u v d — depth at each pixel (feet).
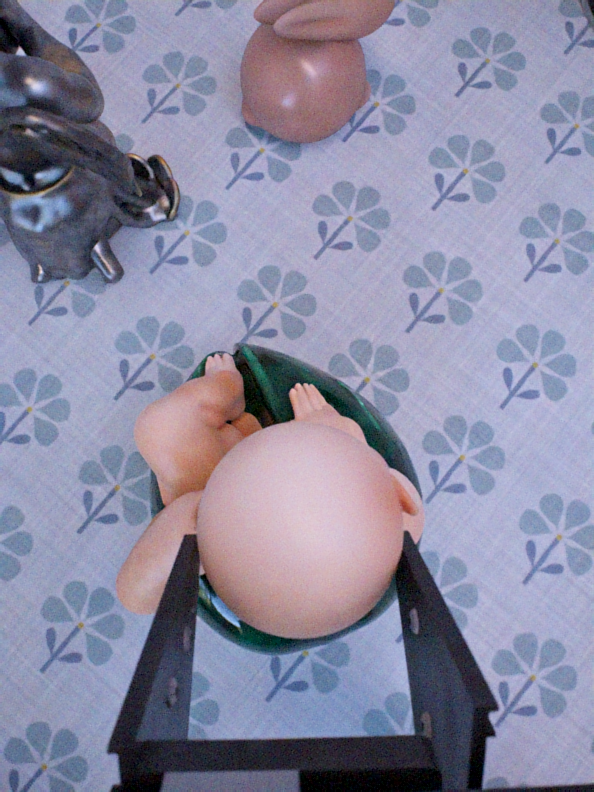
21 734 1.098
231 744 0.322
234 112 1.266
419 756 0.313
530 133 1.254
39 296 1.214
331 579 0.456
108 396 1.184
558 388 1.178
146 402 1.182
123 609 1.128
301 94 1.082
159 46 1.289
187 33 1.293
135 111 1.268
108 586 1.134
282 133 1.170
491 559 1.134
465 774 0.343
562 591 1.125
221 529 0.482
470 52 1.281
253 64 1.095
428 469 1.159
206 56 1.285
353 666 1.110
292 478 0.473
